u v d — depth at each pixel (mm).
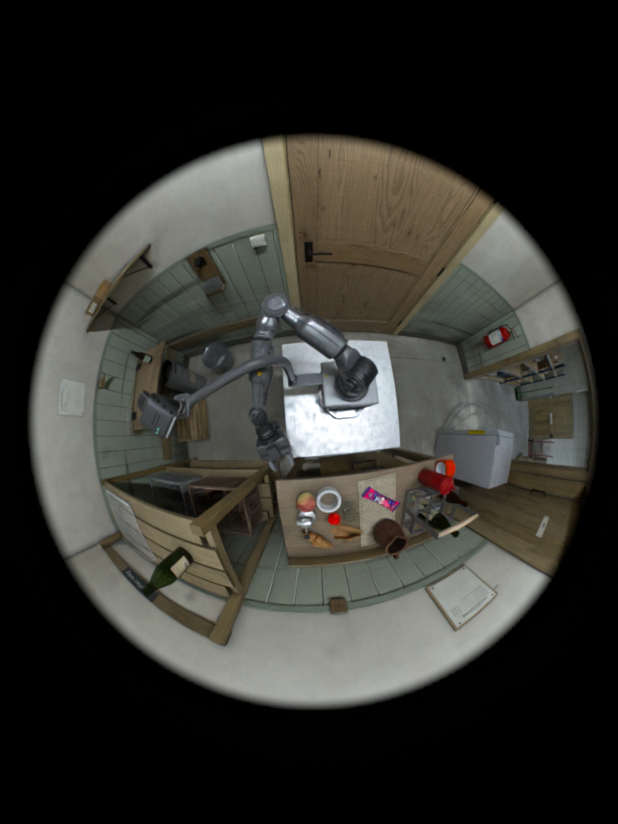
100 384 388
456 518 674
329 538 686
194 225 194
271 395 1594
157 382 799
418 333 1518
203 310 937
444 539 564
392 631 156
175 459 1342
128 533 337
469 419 1583
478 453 911
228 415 1588
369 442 784
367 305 1162
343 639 174
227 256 526
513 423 1579
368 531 682
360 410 743
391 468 702
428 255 478
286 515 690
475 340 1223
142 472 777
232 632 158
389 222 326
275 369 1603
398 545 547
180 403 330
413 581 382
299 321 390
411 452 1083
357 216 334
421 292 862
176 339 1167
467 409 1588
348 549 683
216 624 158
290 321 390
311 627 249
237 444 1578
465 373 1565
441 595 222
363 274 806
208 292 704
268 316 374
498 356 913
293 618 295
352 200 221
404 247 488
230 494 595
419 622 146
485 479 767
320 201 247
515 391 1573
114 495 339
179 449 1432
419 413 1587
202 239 324
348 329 1555
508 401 1593
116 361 550
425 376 1601
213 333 1264
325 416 788
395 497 688
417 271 655
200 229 245
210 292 711
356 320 1389
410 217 231
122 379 658
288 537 686
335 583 491
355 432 786
